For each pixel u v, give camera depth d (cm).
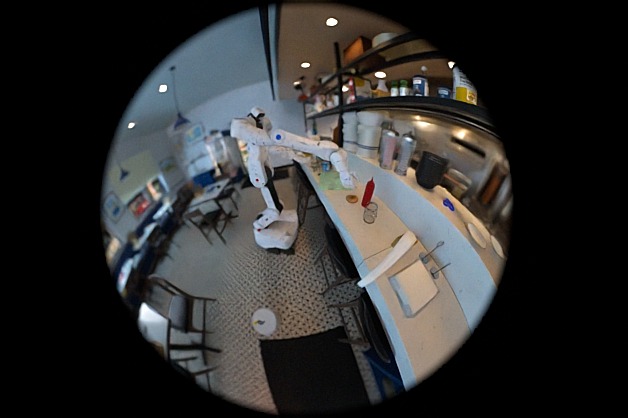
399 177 51.4
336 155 54.4
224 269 123.8
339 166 58.1
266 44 18.9
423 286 22.6
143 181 100.5
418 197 40.3
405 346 11.2
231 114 227.7
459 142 72.8
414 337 12.2
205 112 188.6
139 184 87.4
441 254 27.4
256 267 128.9
